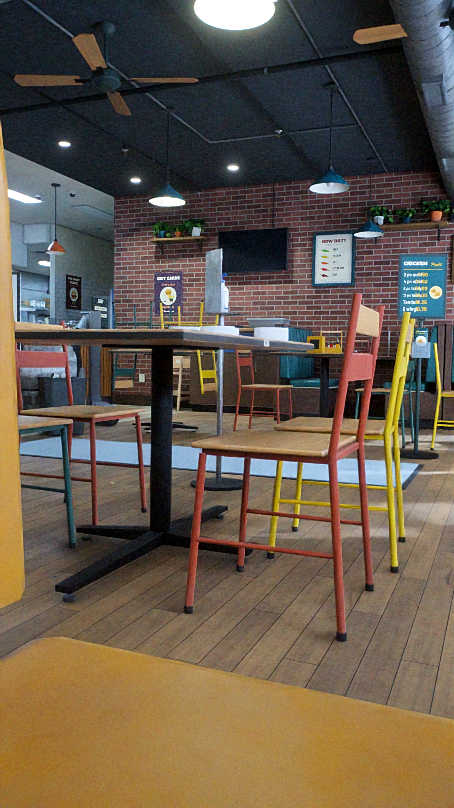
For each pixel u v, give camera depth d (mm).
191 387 8483
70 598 1802
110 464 2919
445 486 3610
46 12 4384
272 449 1629
